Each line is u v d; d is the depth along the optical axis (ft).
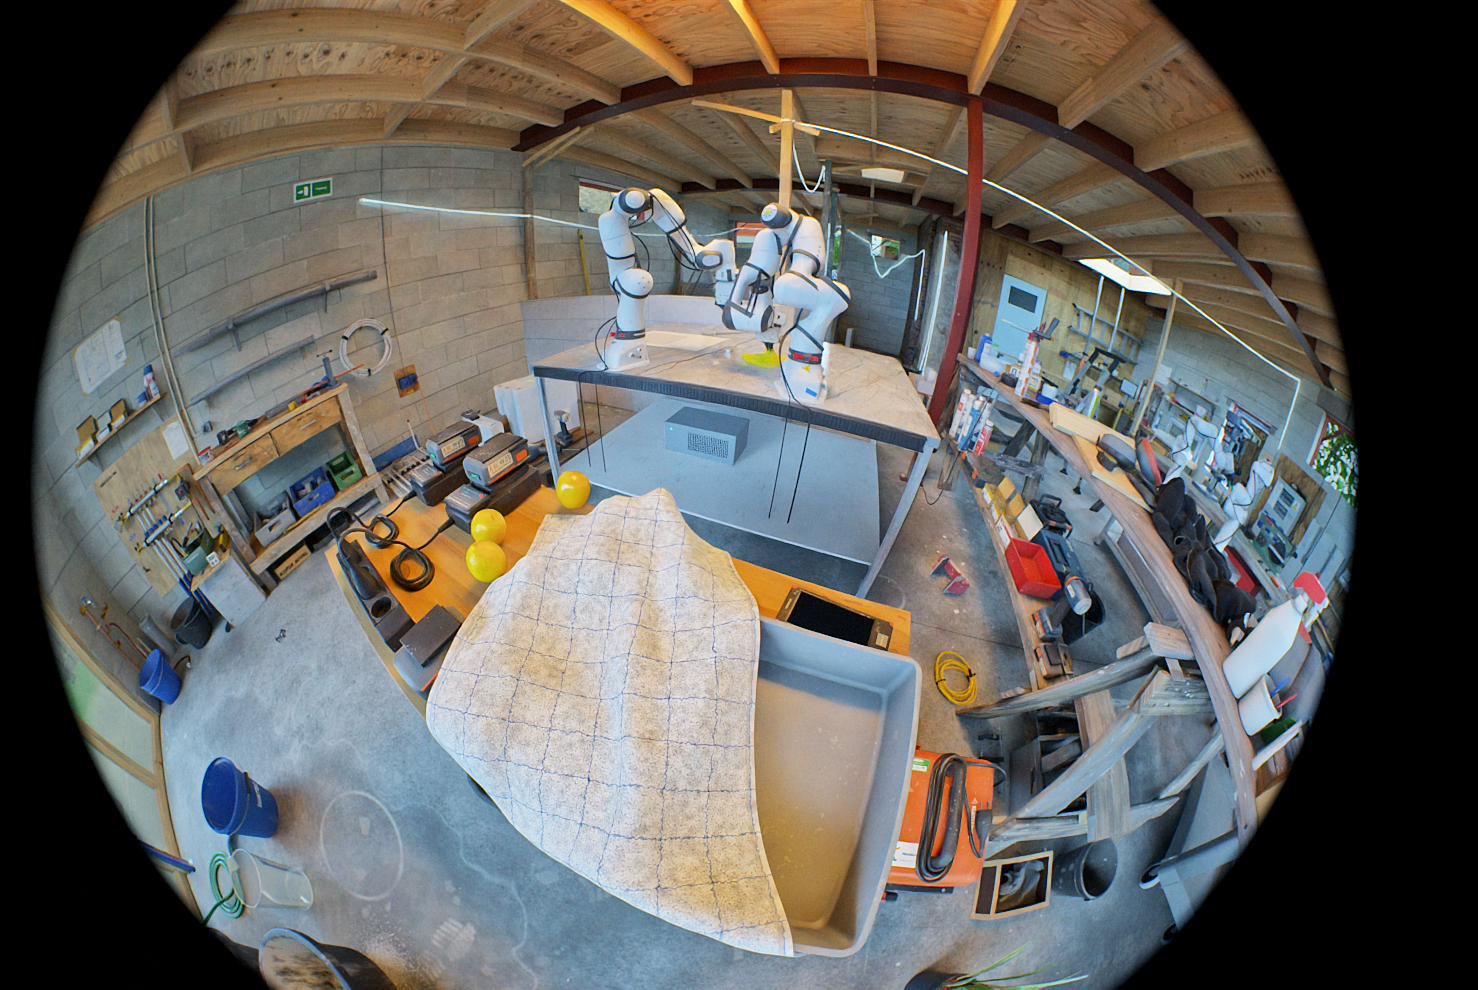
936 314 13.026
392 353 6.354
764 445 6.729
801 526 4.760
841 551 4.336
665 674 1.007
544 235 9.278
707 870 0.505
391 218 4.717
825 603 1.426
